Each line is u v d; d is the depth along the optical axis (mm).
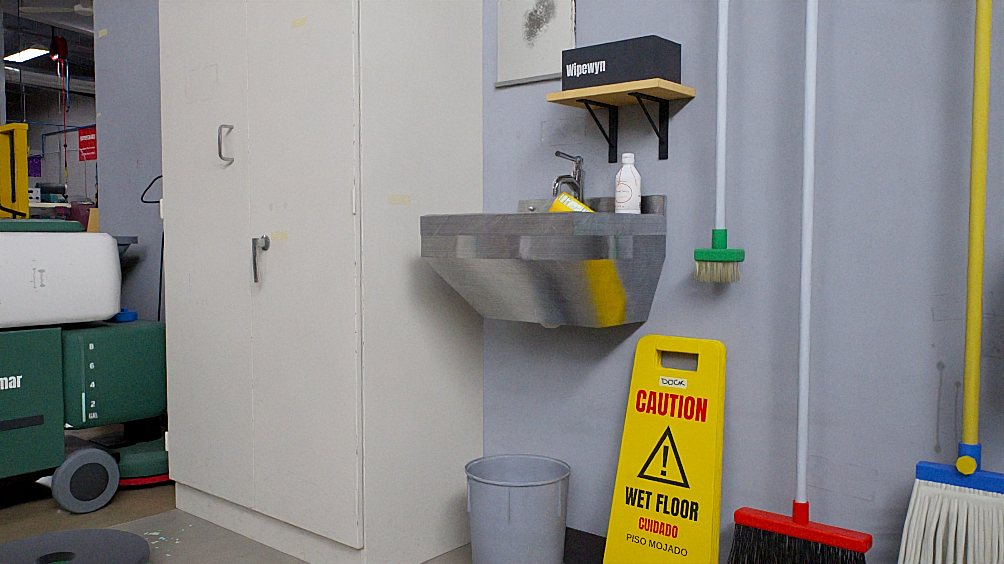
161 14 2534
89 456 2578
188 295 2498
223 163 2345
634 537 1905
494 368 2330
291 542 2245
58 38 13452
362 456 2037
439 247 1919
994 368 1535
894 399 1649
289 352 2178
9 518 2541
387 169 2057
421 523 2191
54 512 2596
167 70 2524
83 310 2574
